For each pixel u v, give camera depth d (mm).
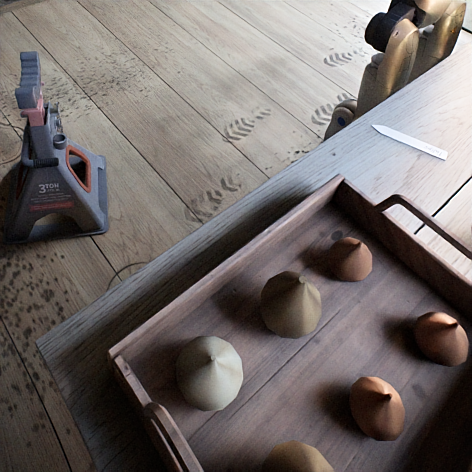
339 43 2269
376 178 567
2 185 1542
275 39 2254
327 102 1955
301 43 2246
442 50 1280
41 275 1336
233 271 439
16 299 1281
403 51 1118
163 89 1936
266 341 416
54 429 1093
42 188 1342
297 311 384
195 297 409
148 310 434
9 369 1162
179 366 371
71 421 1096
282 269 466
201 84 1977
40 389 1136
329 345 418
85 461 1050
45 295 1296
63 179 1343
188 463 291
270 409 379
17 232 1391
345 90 2020
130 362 396
